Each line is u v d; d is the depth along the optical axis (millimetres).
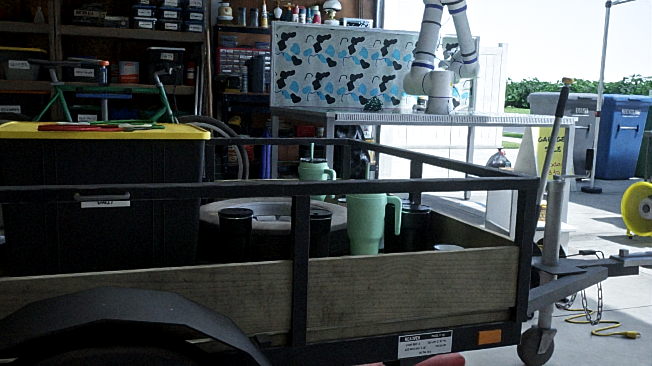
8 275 1547
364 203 1604
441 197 5705
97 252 1502
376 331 1297
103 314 924
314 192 1180
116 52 5593
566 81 2585
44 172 1426
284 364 1230
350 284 1244
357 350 1281
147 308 987
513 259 1370
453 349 1362
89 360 948
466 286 1339
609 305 2820
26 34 5309
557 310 2731
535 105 7285
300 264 1195
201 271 1137
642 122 7298
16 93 4969
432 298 1314
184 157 1526
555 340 2388
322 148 5843
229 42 5860
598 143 7351
